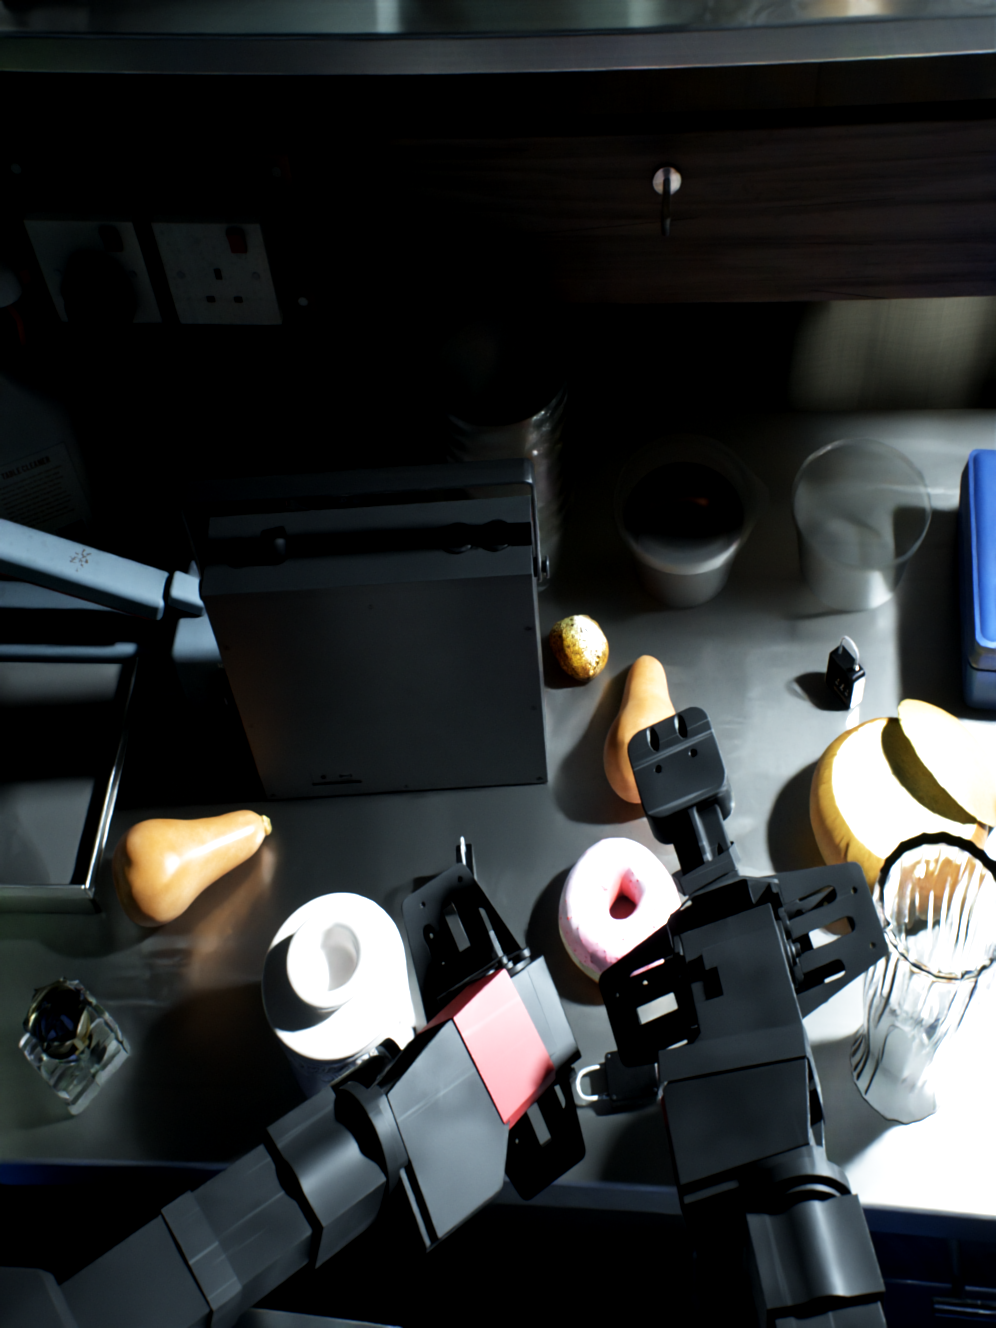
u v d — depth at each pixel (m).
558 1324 1.501
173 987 1.123
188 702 1.222
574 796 1.177
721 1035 0.637
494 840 1.163
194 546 1.013
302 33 0.839
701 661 1.232
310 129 1.115
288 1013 1.009
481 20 0.833
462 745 1.145
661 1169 1.029
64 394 1.239
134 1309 0.588
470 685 1.090
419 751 1.150
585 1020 1.085
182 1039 1.102
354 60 0.845
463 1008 0.687
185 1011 1.113
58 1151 1.069
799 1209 0.584
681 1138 0.613
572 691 1.227
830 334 1.452
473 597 1.019
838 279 1.168
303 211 1.160
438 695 1.098
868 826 1.086
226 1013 1.109
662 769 0.771
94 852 1.127
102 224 1.124
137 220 1.139
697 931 0.679
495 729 1.131
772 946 0.657
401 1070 0.700
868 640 1.230
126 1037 1.107
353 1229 0.645
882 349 1.460
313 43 0.840
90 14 0.858
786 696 1.209
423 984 0.821
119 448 1.397
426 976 0.822
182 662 1.181
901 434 1.336
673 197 1.124
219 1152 1.059
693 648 1.239
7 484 1.244
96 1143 1.070
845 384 1.500
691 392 1.492
